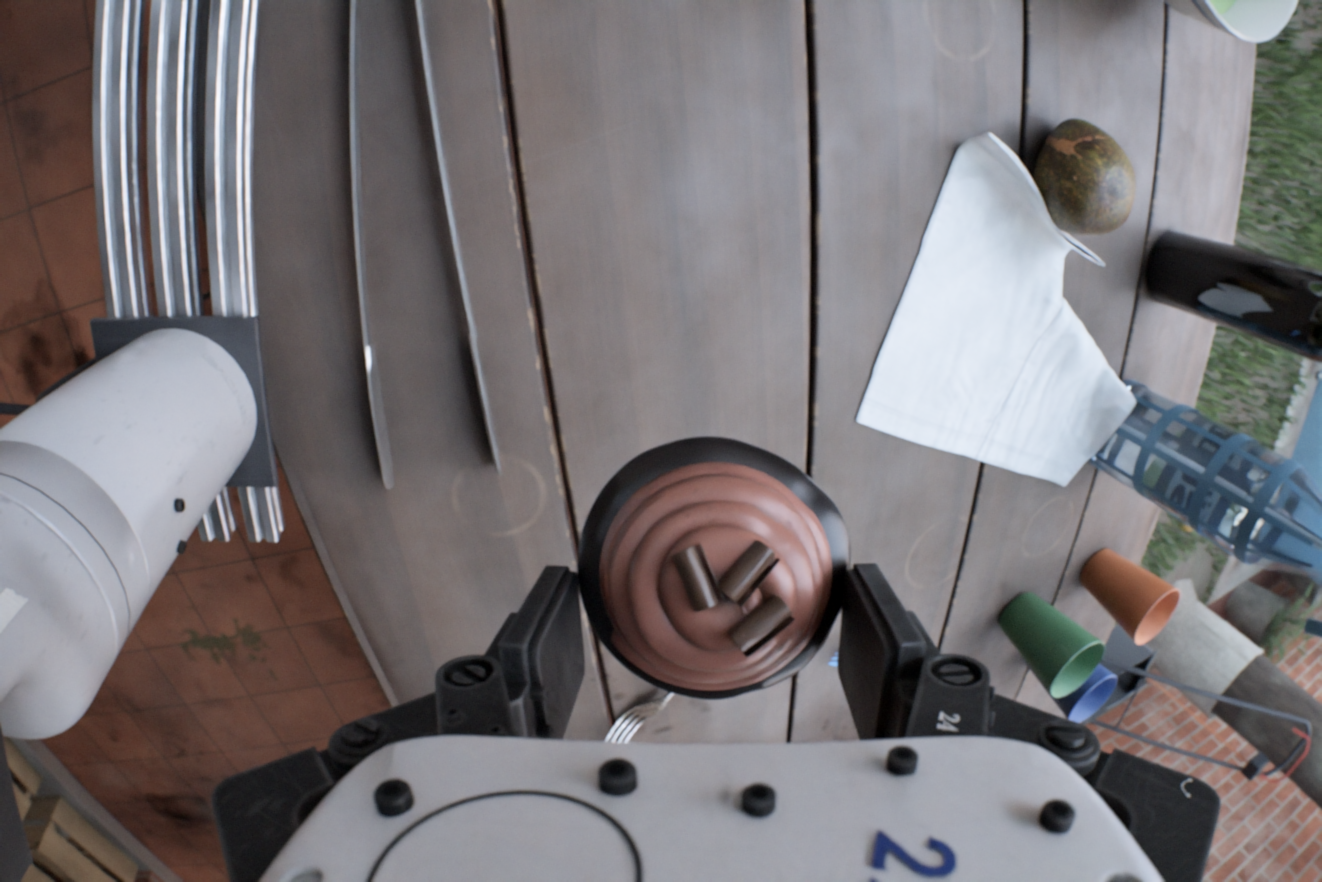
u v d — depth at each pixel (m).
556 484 0.404
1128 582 0.580
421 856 0.053
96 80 0.207
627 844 0.055
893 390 0.441
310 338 0.319
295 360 0.321
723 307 0.380
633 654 0.141
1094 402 0.500
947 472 0.499
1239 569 2.672
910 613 0.128
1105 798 0.071
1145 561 2.164
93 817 1.274
